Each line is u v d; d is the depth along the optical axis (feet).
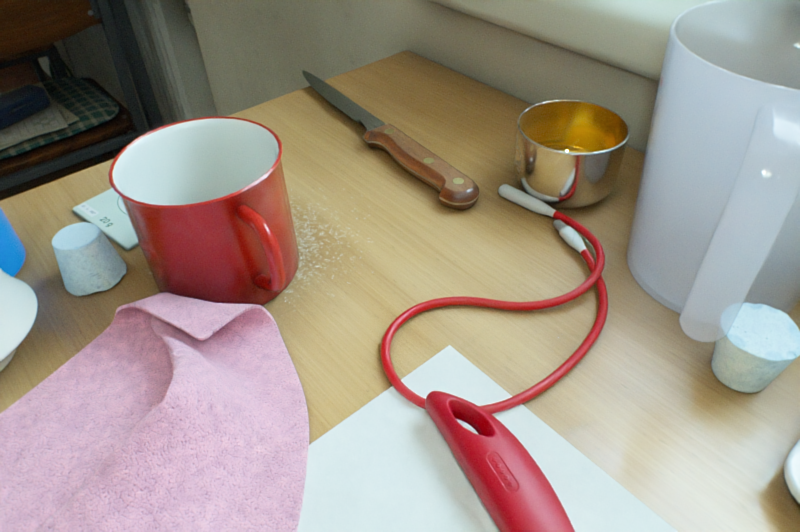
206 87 4.486
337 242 1.336
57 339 1.143
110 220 1.399
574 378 1.041
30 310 1.084
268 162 1.208
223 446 0.910
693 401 0.999
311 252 1.313
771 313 0.990
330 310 1.180
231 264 1.084
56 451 0.954
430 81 1.932
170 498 0.846
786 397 0.999
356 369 1.069
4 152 4.204
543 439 0.951
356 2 2.244
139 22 4.461
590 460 0.921
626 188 1.459
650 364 1.059
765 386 0.996
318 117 1.773
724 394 1.007
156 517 0.829
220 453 0.905
